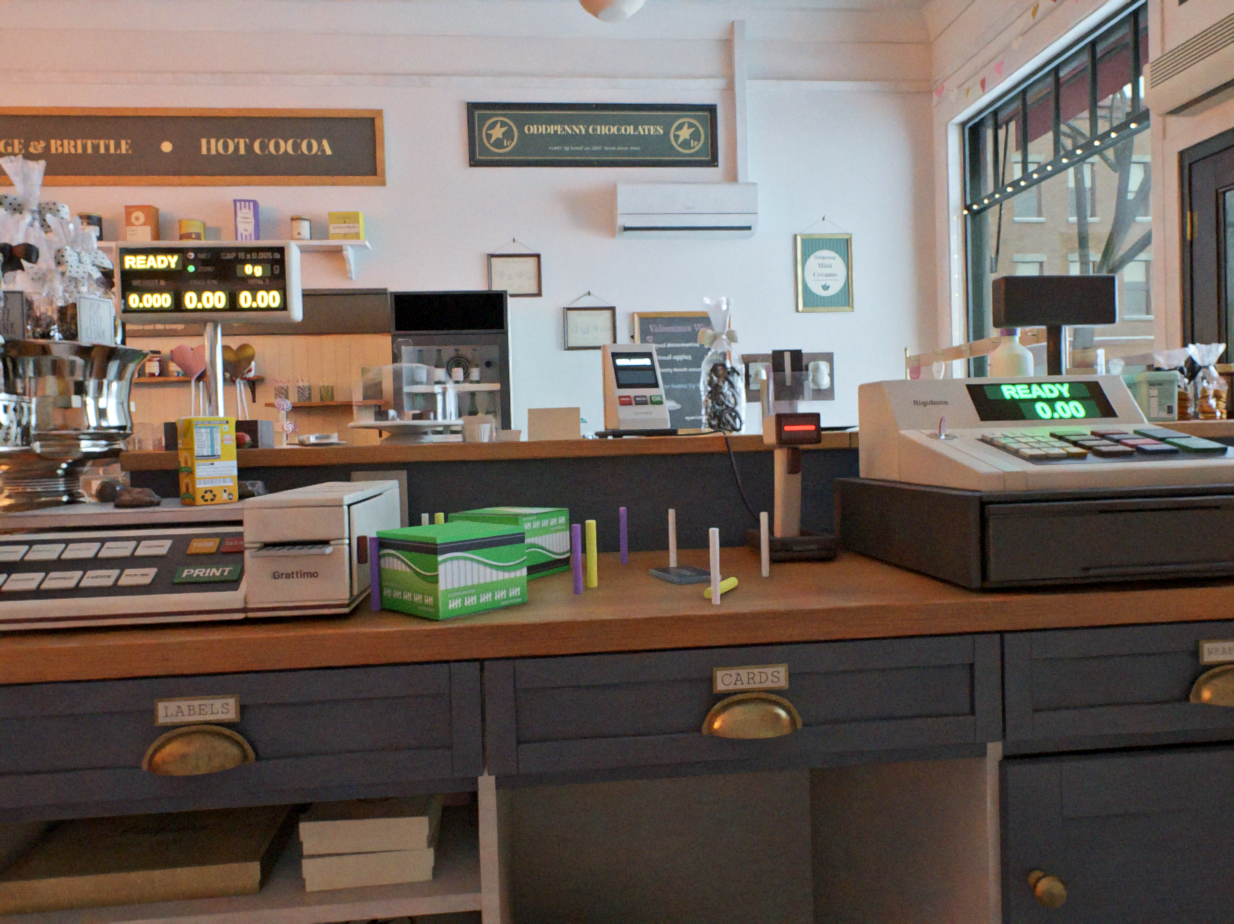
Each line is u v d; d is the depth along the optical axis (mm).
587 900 1472
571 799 1467
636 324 5127
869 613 877
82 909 868
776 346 5228
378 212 4986
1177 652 919
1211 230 3206
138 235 4734
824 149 5237
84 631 858
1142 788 909
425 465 1314
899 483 1130
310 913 861
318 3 4832
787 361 1409
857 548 1224
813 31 5184
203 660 814
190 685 813
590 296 5113
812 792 1492
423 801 936
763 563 1067
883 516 1131
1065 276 1243
